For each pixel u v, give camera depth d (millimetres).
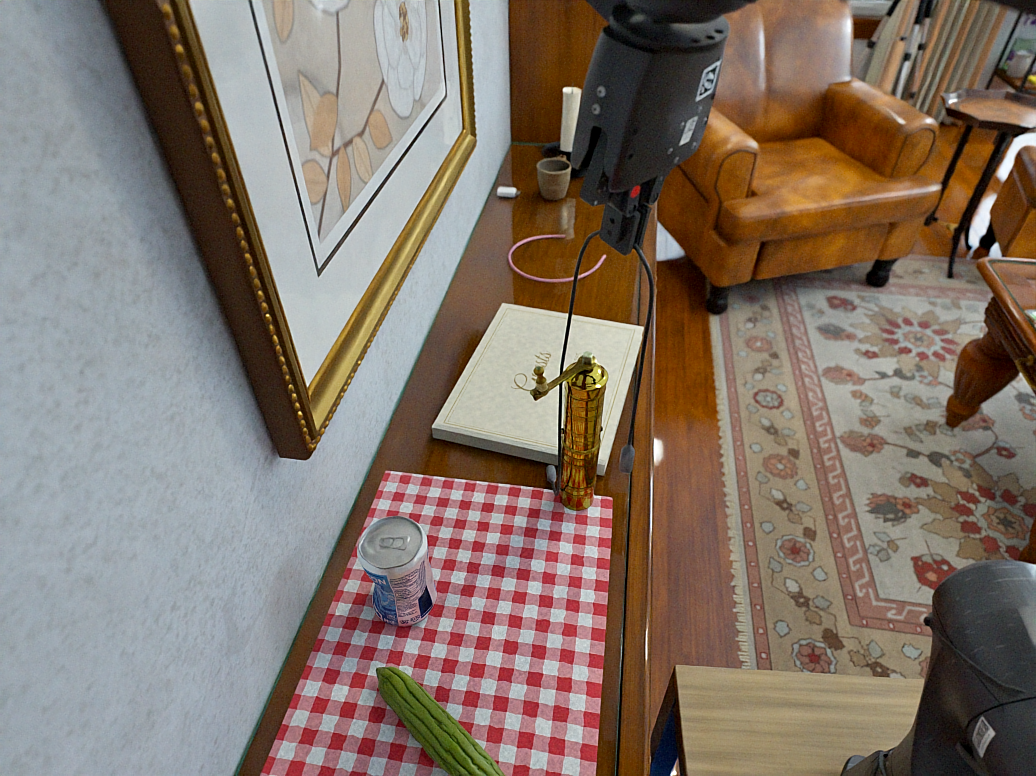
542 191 1455
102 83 378
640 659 684
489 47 1361
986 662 471
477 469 886
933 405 2053
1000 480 1828
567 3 1483
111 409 411
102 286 393
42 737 383
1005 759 434
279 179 535
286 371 548
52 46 343
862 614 1532
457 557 773
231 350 536
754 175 2171
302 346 606
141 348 432
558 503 830
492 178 1531
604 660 689
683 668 835
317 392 635
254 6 479
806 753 760
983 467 1863
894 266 2659
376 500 836
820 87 2498
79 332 380
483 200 1456
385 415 938
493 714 640
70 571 391
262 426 598
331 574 768
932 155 3486
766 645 1478
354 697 653
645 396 984
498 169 1593
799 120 2533
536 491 845
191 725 533
